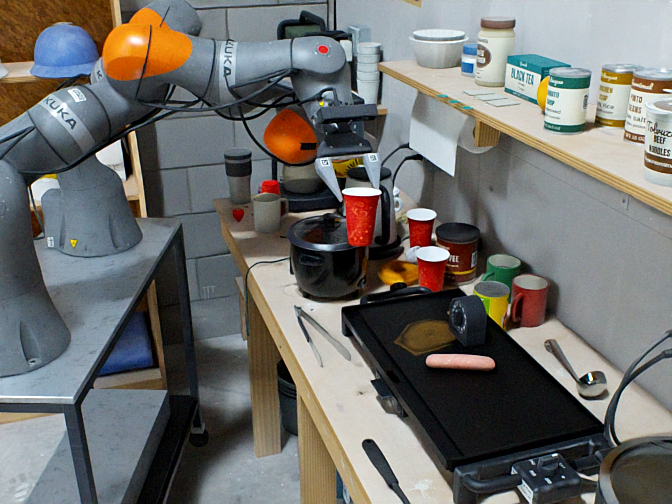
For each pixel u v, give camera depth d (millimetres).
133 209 3045
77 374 1565
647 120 1034
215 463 2633
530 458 1173
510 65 1556
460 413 1265
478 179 1977
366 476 1230
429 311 1588
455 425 1235
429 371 1381
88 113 1540
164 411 2441
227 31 2900
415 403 1303
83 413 2369
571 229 1609
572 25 1510
